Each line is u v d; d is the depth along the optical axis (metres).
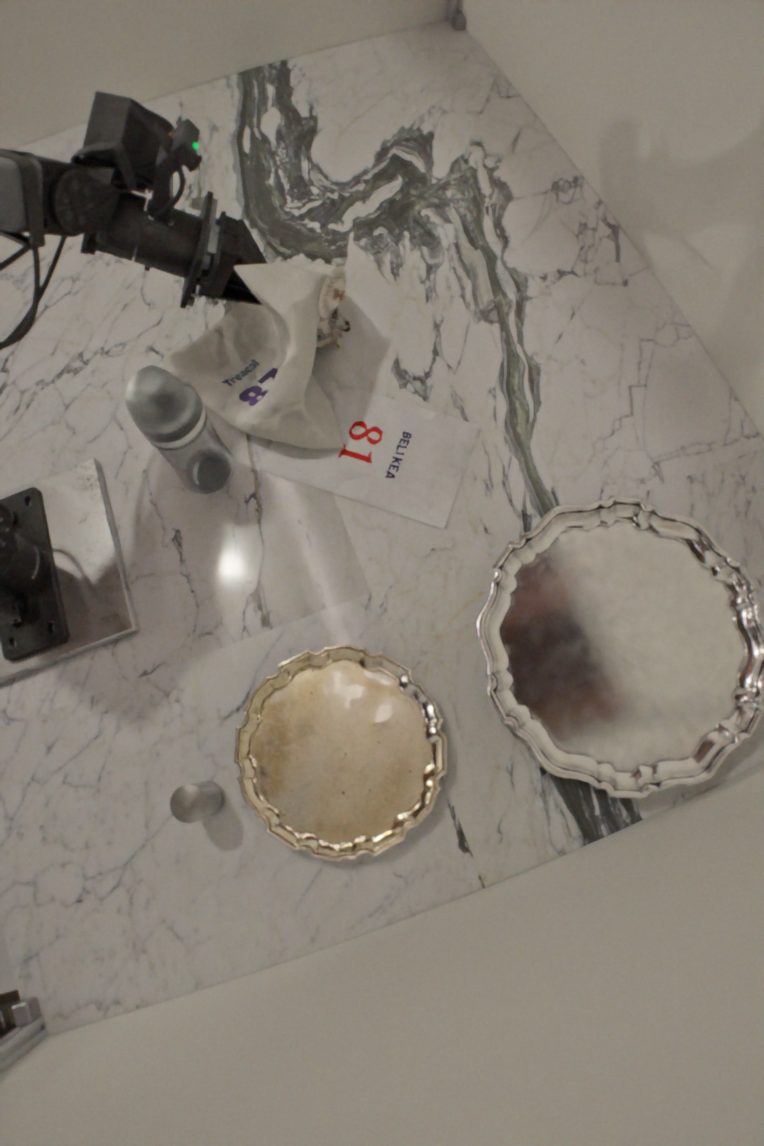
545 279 0.702
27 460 0.663
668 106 0.562
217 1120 0.268
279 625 0.596
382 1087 0.254
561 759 0.526
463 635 0.585
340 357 0.680
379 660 0.560
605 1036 0.230
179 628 0.599
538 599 0.572
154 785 0.557
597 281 0.699
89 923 0.523
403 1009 0.331
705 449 0.631
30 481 0.655
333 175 0.767
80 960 0.514
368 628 0.591
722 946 0.261
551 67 0.710
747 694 0.532
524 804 0.539
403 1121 0.222
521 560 0.581
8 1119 0.334
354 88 0.822
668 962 0.268
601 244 0.716
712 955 0.257
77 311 0.721
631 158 0.649
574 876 0.454
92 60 0.754
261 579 0.610
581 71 0.661
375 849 0.512
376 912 0.518
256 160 0.783
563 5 0.636
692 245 0.618
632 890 0.377
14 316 0.725
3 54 0.703
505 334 0.681
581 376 0.661
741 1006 0.211
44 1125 0.313
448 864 0.528
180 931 0.519
